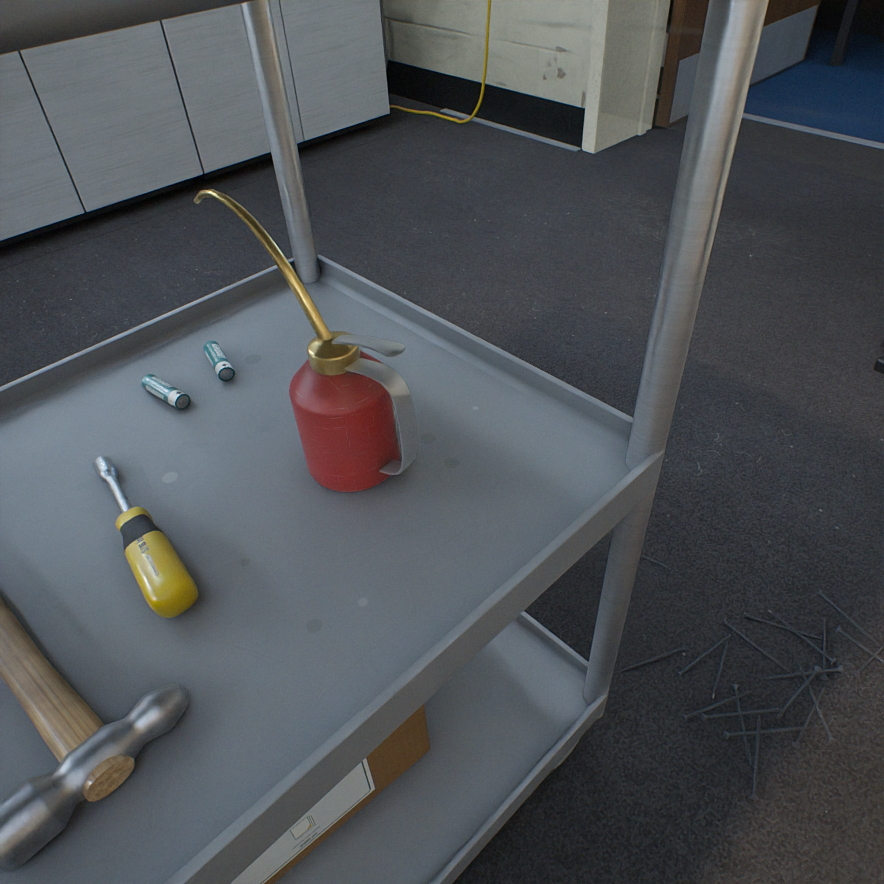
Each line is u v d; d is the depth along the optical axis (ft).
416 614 1.359
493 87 8.145
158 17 0.457
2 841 1.003
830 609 3.162
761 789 2.604
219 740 1.191
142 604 1.412
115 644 1.345
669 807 2.575
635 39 7.055
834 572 3.311
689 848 2.470
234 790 1.127
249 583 1.437
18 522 1.604
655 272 5.528
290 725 1.204
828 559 3.369
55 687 1.208
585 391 4.445
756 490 3.730
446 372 1.949
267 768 1.151
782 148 7.329
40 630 1.379
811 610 3.164
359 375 1.466
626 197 6.619
